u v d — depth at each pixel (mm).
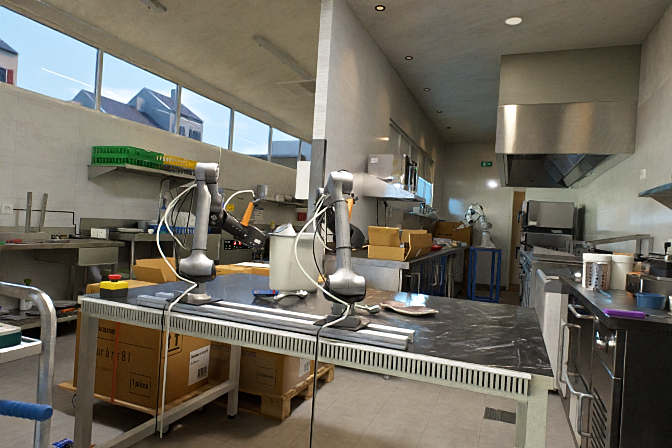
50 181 4174
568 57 4317
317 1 3678
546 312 3183
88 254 3831
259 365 2567
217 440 2251
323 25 3404
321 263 3467
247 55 5006
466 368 1060
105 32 4602
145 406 2248
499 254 6514
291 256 1907
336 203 1380
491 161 8982
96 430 2277
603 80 4202
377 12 3804
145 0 3772
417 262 3504
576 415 2091
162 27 4389
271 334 1271
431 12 3745
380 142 4798
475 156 9147
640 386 1440
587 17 3666
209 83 6164
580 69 4276
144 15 4144
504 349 1232
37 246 3400
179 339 2357
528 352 1216
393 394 3012
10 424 2284
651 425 1427
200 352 2528
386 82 4882
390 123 5214
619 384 1465
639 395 1441
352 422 2550
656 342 1427
